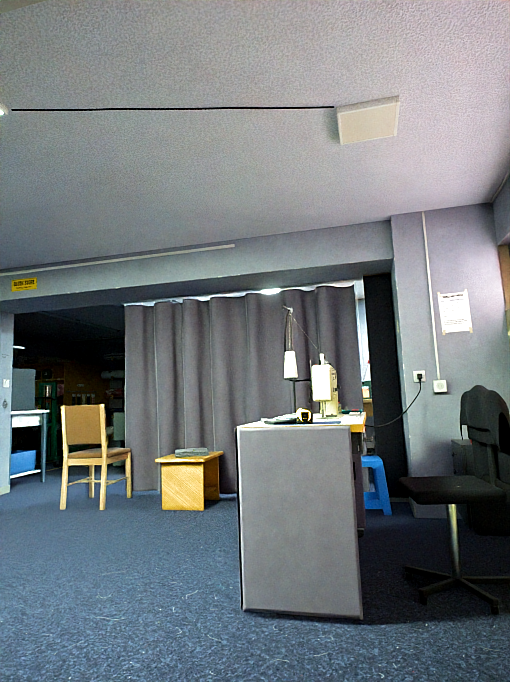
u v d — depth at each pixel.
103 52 1.859
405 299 3.564
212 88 2.100
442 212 3.577
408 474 3.831
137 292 4.524
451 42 1.881
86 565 2.631
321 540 1.892
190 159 2.708
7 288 4.635
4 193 3.041
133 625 1.896
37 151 2.558
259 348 4.462
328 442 1.934
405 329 3.536
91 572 2.518
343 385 4.270
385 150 2.696
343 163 2.827
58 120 2.289
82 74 1.978
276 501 1.956
